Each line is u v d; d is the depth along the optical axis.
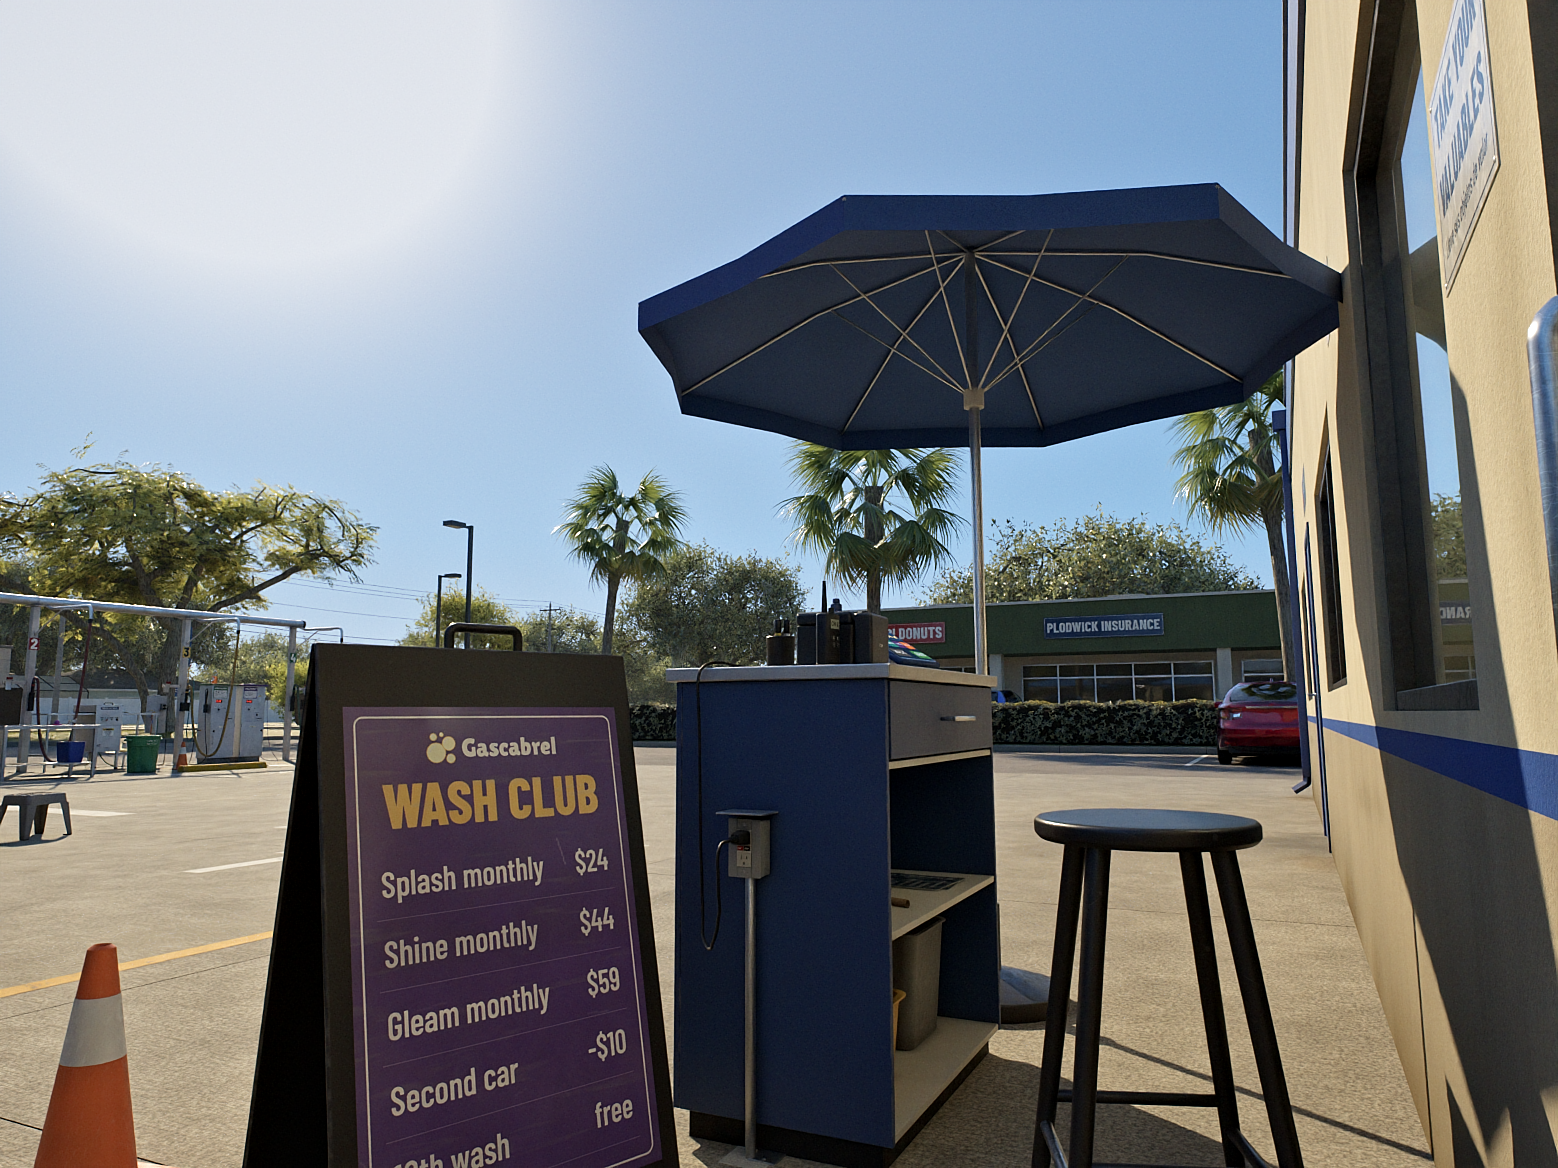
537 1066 1.747
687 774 2.303
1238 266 3.176
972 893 2.619
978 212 2.499
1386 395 2.569
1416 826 2.013
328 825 1.633
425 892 1.705
